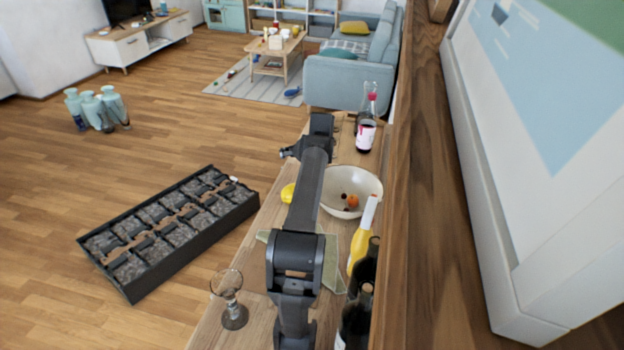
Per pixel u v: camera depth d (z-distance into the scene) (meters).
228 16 5.430
